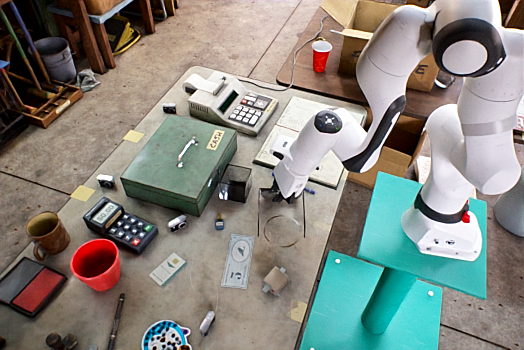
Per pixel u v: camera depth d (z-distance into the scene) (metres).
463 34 0.657
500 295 1.831
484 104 0.796
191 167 1.185
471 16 0.671
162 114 1.482
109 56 2.854
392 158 1.995
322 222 1.176
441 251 1.136
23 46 2.996
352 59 1.630
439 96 1.609
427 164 2.311
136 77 2.871
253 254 1.097
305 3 3.740
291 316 0.985
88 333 0.945
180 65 2.991
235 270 1.062
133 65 2.971
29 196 2.126
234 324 0.968
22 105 2.494
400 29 0.747
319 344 1.646
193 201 1.120
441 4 0.746
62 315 0.971
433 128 0.989
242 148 1.374
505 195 2.048
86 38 2.682
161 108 1.505
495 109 0.795
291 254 1.100
